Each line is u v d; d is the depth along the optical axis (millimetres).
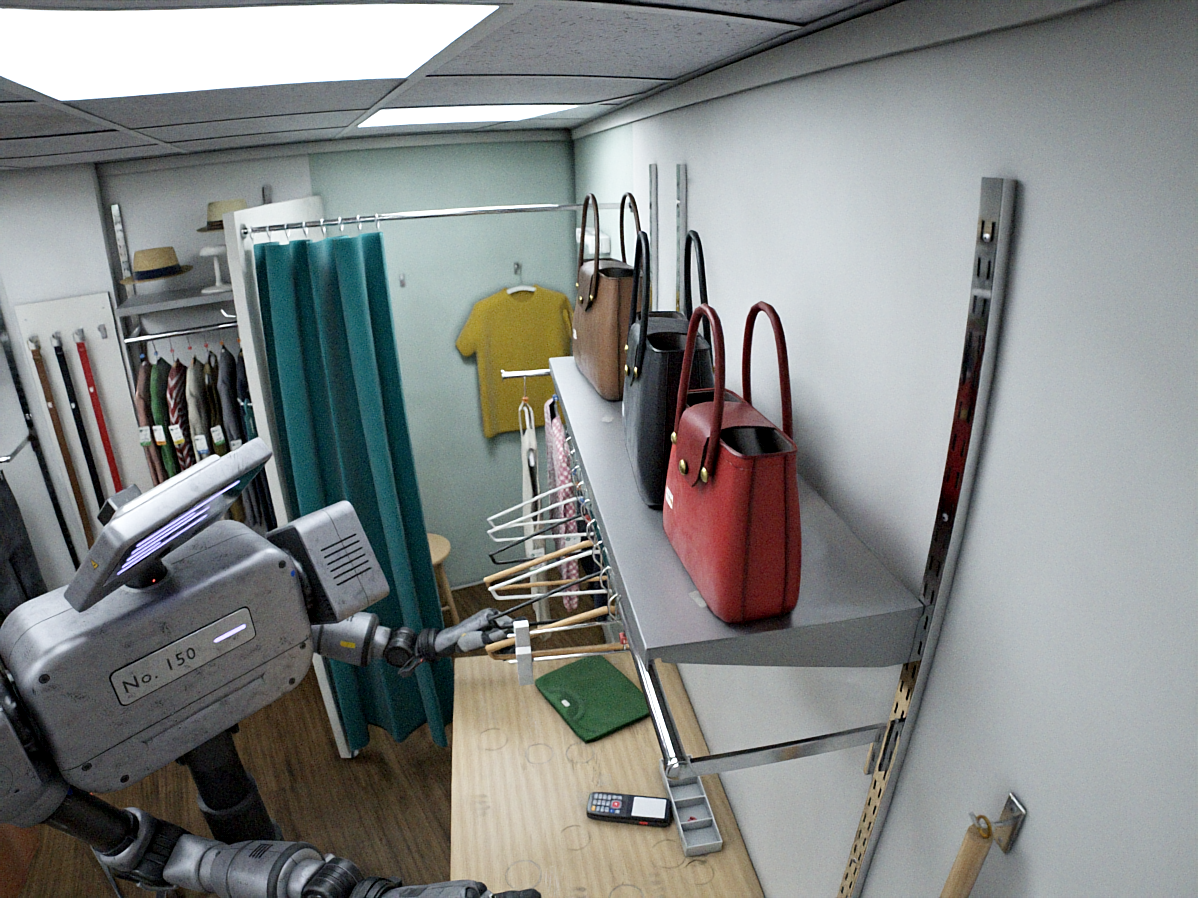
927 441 668
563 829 1379
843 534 799
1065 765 479
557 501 2018
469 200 3085
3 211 2244
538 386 3470
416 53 904
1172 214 365
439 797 2418
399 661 1746
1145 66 369
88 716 966
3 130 1203
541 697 1769
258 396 1970
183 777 2435
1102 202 417
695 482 668
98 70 748
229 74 901
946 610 646
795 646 656
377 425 2028
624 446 1066
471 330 3223
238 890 1076
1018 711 536
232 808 1282
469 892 1011
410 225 3015
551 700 1727
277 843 1138
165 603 1053
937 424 648
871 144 709
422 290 3137
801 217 909
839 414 858
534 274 3332
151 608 1036
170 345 2747
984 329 543
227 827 1283
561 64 1103
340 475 2171
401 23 703
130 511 866
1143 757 407
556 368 1464
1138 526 411
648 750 1588
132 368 2672
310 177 2768
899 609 658
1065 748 479
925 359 660
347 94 1318
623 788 1481
